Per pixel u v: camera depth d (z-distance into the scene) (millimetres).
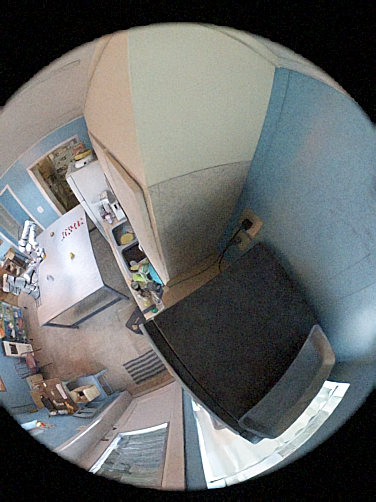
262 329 255
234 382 201
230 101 116
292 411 106
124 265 1426
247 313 275
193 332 259
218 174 269
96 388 1039
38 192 1652
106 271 2350
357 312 124
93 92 135
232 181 318
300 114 89
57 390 677
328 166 117
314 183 172
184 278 647
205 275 654
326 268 225
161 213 275
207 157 214
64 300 1204
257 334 251
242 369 215
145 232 353
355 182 74
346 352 135
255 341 243
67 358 1494
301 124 106
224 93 100
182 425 375
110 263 2425
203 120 141
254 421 125
